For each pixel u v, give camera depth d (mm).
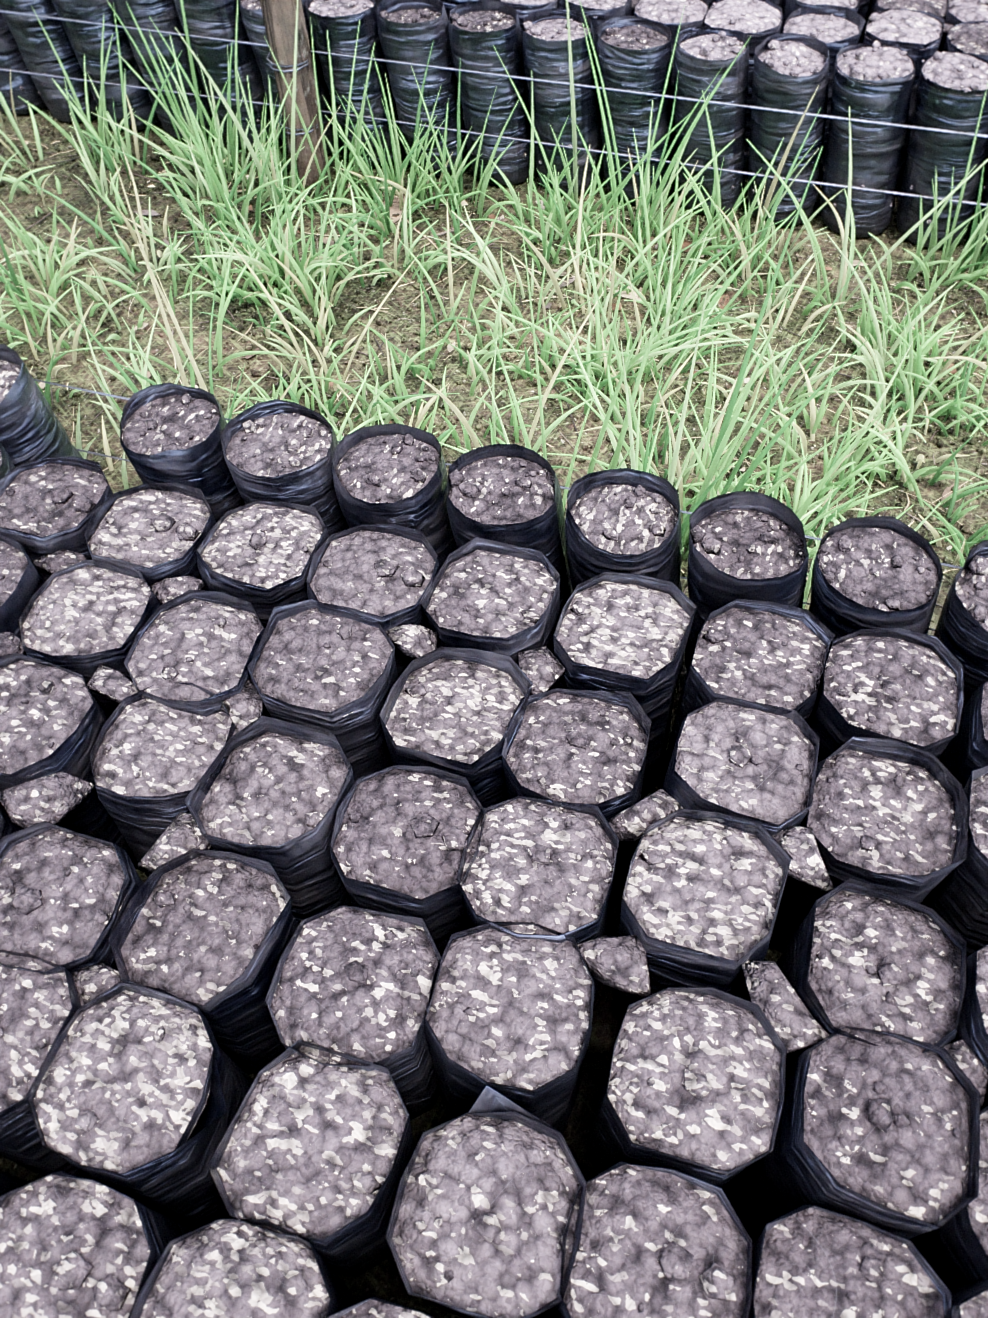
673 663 657
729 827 593
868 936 559
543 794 616
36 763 622
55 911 575
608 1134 546
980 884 588
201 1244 476
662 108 1195
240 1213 487
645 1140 499
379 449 776
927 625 711
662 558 721
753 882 570
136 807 619
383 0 1226
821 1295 466
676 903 564
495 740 638
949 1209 481
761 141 1179
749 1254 469
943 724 632
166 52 1307
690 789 598
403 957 553
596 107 1230
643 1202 485
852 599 688
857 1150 493
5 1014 540
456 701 660
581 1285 463
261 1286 462
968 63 1098
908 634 667
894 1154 490
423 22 1187
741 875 573
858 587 692
